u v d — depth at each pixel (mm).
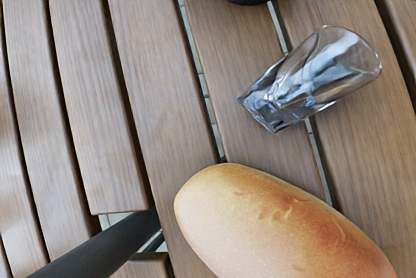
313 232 93
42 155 194
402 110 125
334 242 92
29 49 196
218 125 154
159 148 164
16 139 204
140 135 168
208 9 153
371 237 131
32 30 195
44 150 193
